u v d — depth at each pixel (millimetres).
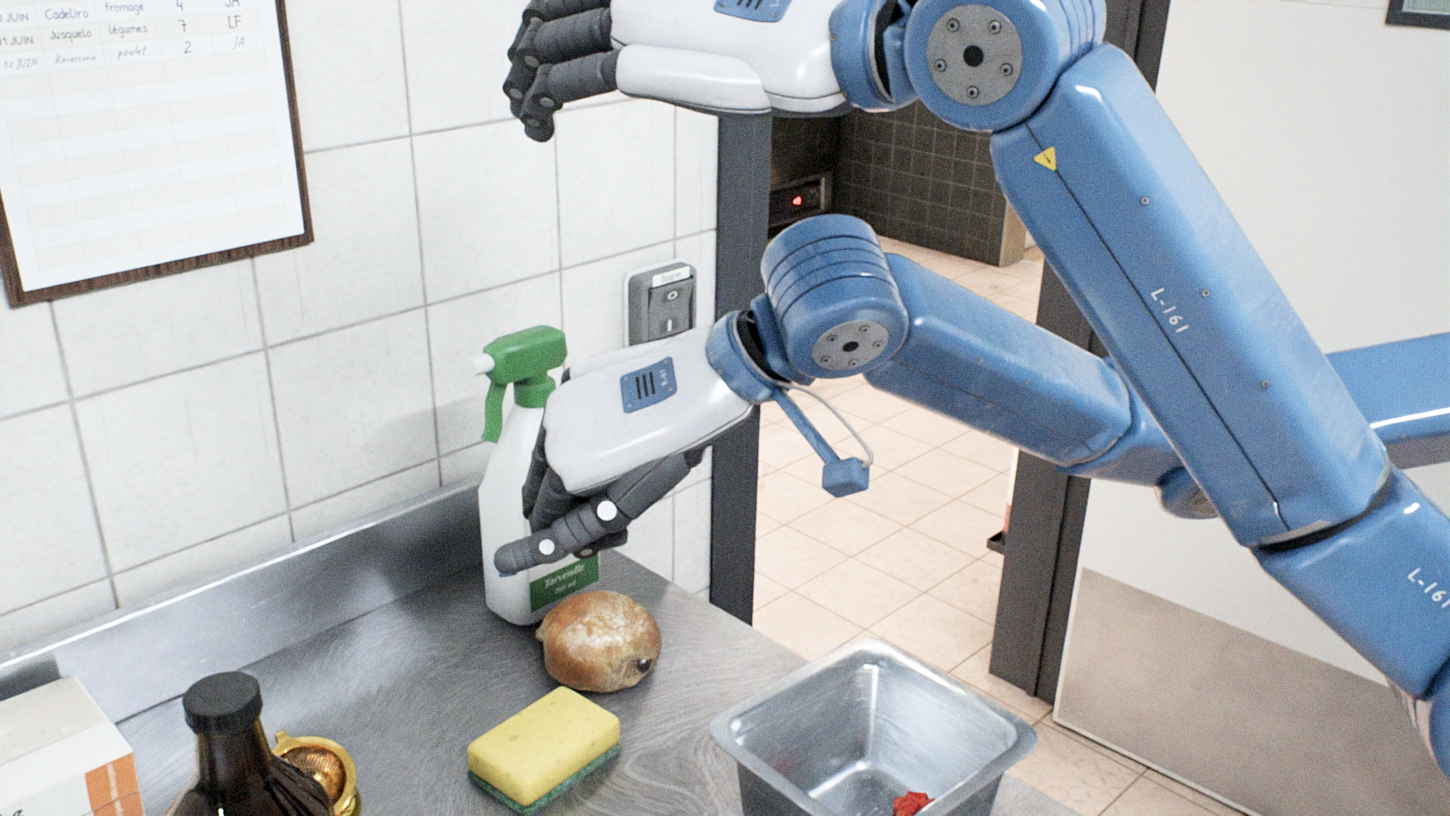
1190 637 2133
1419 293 1727
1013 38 579
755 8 667
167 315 943
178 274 939
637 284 1254
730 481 1481
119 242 892
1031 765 2287
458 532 1175
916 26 603
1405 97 1665
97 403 926
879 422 3640
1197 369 612
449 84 1051
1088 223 607
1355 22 1678
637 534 1404
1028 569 2389
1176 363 616
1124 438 945
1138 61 1945
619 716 1001
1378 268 1753
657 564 1445
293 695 1021
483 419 1193
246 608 1038
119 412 940
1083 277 622
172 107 889
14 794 813
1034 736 830
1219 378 608
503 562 848
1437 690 617
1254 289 610
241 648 1047
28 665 921
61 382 903
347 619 1115
